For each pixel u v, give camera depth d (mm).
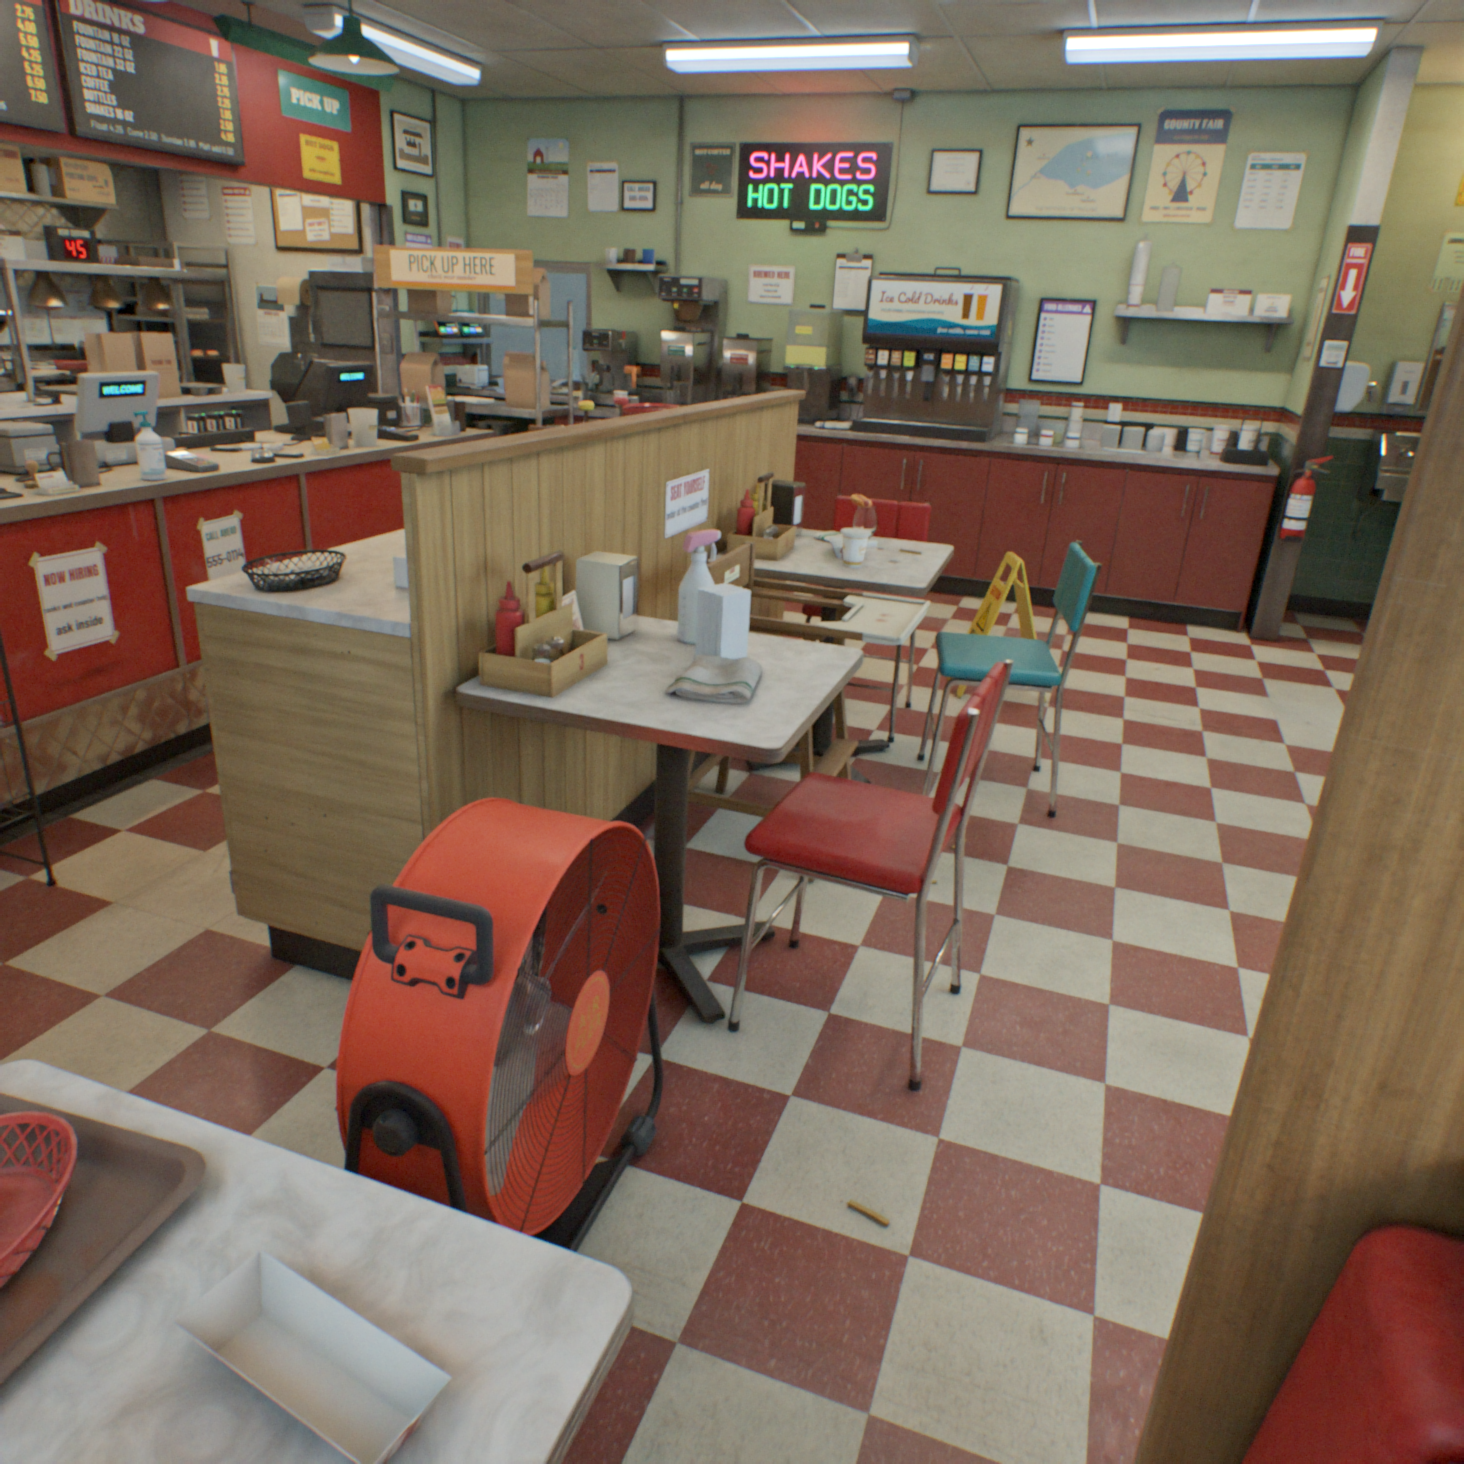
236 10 5029
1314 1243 652
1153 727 4332
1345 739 553
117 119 4706
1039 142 5937
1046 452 5777
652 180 6748
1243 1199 659
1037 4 4301
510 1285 855
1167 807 3609
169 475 3418
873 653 5107
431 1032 1423
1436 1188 614
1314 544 6133
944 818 2015
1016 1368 1642
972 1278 1793
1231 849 3336
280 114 5607
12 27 4223
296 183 5790
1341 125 5461
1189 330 5997
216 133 5203
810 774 2502
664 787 2426
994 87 5858
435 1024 1424
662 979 2549
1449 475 497
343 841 2332
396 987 1449
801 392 4071
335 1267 863
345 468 4105
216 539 3566
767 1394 1584
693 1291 1744
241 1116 2063
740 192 6582
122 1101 1026
